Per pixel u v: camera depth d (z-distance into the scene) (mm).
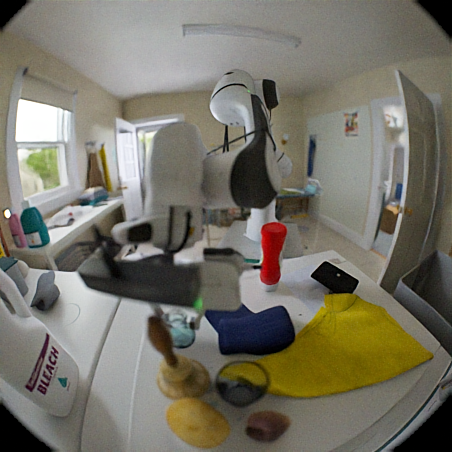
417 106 628
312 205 3545
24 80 453
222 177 257
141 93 2575
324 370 173
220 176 259
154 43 1206
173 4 665
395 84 1016
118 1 436
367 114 1685
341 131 2324
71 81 1133
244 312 319
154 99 2829
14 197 681
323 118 2687
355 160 2165
